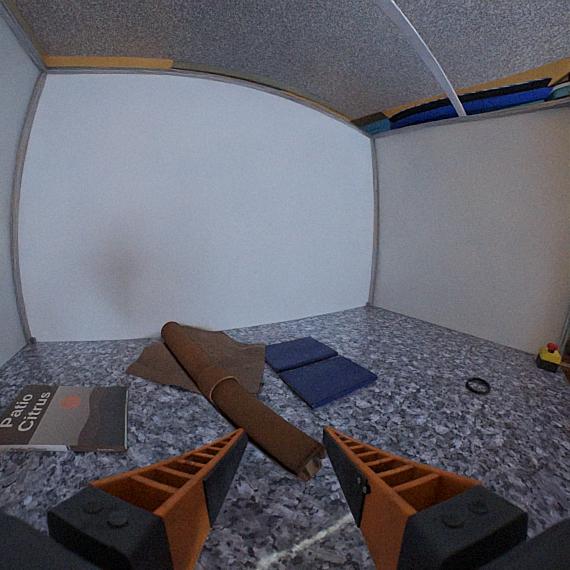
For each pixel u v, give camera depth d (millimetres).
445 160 658
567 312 268
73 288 451
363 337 710
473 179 564
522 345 415
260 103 651
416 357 538
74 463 130
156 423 278
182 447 242
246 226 725
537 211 346
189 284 659
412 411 321
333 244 931
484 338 575
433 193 754
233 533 115
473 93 481
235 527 124
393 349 606
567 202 242
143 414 290
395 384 425
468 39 380
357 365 509
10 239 280
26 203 304
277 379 471
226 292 727
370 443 263
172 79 460
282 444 103
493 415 224
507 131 361
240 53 885
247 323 784
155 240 582
